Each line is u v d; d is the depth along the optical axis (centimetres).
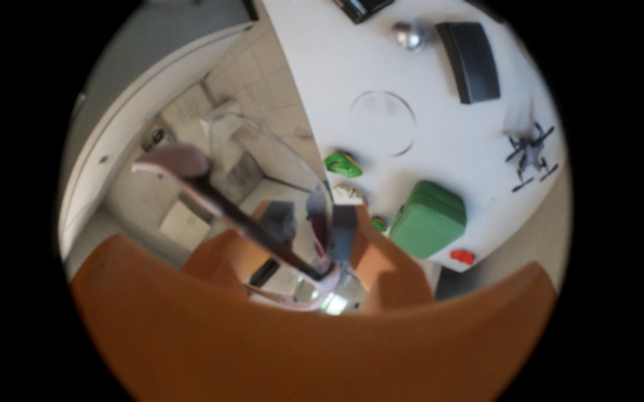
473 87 7.9
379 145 27.0
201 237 225.2
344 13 10.2
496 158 11.8
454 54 6.7
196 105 141.5
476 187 17.8
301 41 17.3
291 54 20.2
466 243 27.6
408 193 31.1
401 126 21.2
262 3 44.6
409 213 25.5
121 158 75.9
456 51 6.2
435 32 7.0
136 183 124.9
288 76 96.1
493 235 19.4
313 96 26.3
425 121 17.8
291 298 11.8
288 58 21.2
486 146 12.4
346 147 32.5
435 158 21.0
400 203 35.2
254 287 13.6
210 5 26.7
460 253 29.8
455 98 11.9
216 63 107.6
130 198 118.8
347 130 28.7
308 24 14.1
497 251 29.1
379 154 28.6
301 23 14.3
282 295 12.6
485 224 20.1
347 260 5.7
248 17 51.4
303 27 14.8
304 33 15.8
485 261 35.9
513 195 11.4
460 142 15.7
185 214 192.6
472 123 12.3
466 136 14.3
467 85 8.2
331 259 5.8
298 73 23.3
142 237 144.6
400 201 34.7
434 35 7.4
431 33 7.4
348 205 6.0
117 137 40.6
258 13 52.5
